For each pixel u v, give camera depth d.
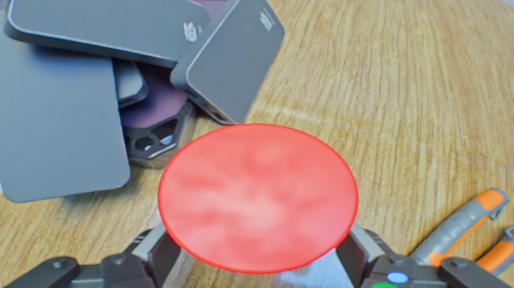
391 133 0.228
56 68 0.150
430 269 0.080
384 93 0.246
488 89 0.252
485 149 0.221
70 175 0.154
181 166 0.116
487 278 0.063
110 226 0.195
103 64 0.165
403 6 0.309
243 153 0.119
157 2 0.181
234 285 0.177
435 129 0.230
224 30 0.195
